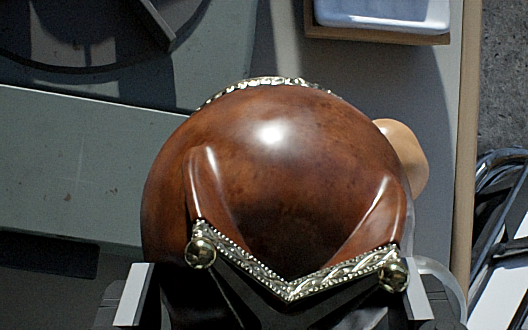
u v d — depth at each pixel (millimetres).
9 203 503
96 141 523
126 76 554
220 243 206
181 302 237
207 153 234
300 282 215
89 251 518
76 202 513
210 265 197
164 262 238
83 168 518
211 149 235
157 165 253
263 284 208
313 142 233
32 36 542
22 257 508
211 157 233
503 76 1697
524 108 1695
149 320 225
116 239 514
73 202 512
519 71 1709
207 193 221
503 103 1685
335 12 659
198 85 565
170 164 245
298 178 225
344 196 227
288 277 220
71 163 517
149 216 247
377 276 206
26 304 585
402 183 248
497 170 1543
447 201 677
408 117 683
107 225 514
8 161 508
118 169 523
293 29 674
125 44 555
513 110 1687
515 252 1196
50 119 519
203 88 565
